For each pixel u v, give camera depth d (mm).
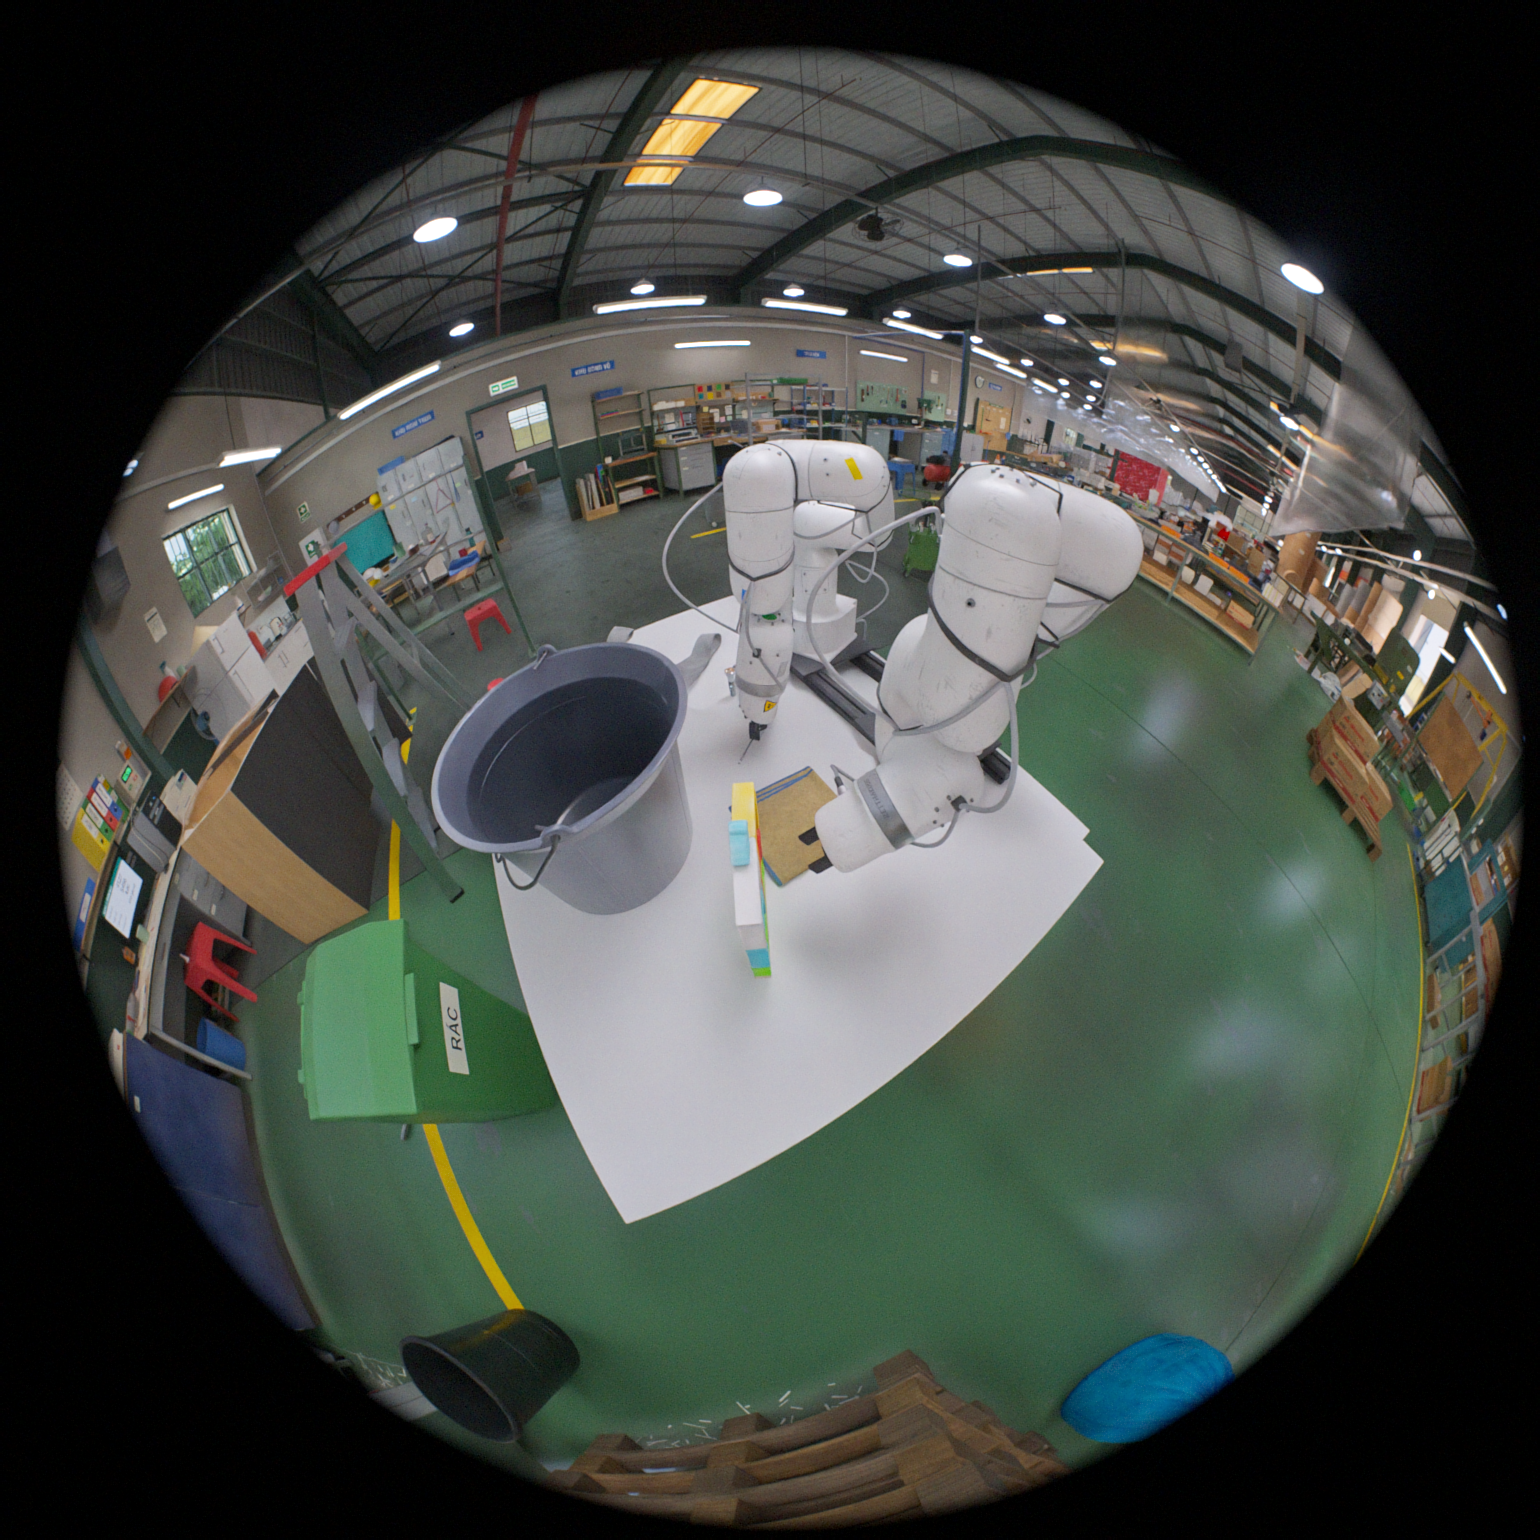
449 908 1249
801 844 558
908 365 5252
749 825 354
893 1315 477
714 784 636
